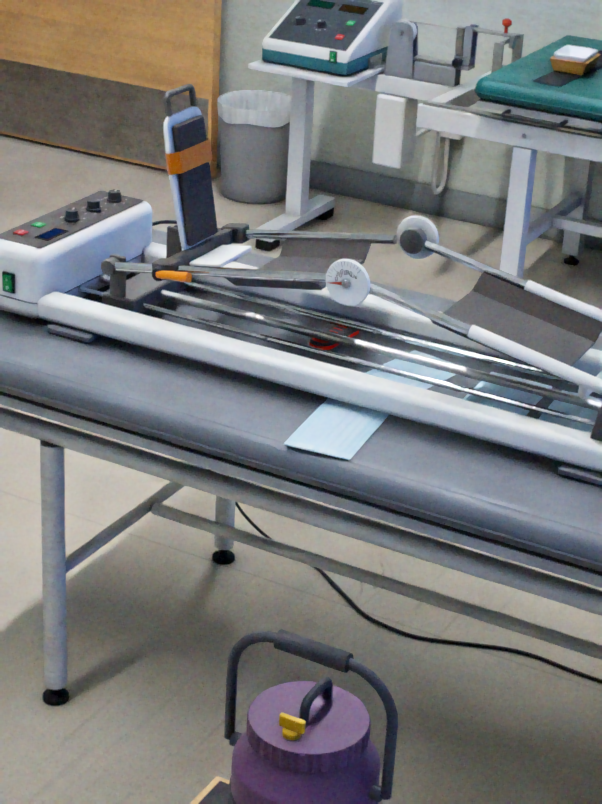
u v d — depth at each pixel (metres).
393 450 2.240
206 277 2.716
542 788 2.575
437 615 3.015
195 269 2.440
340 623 2.974
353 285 2.301
